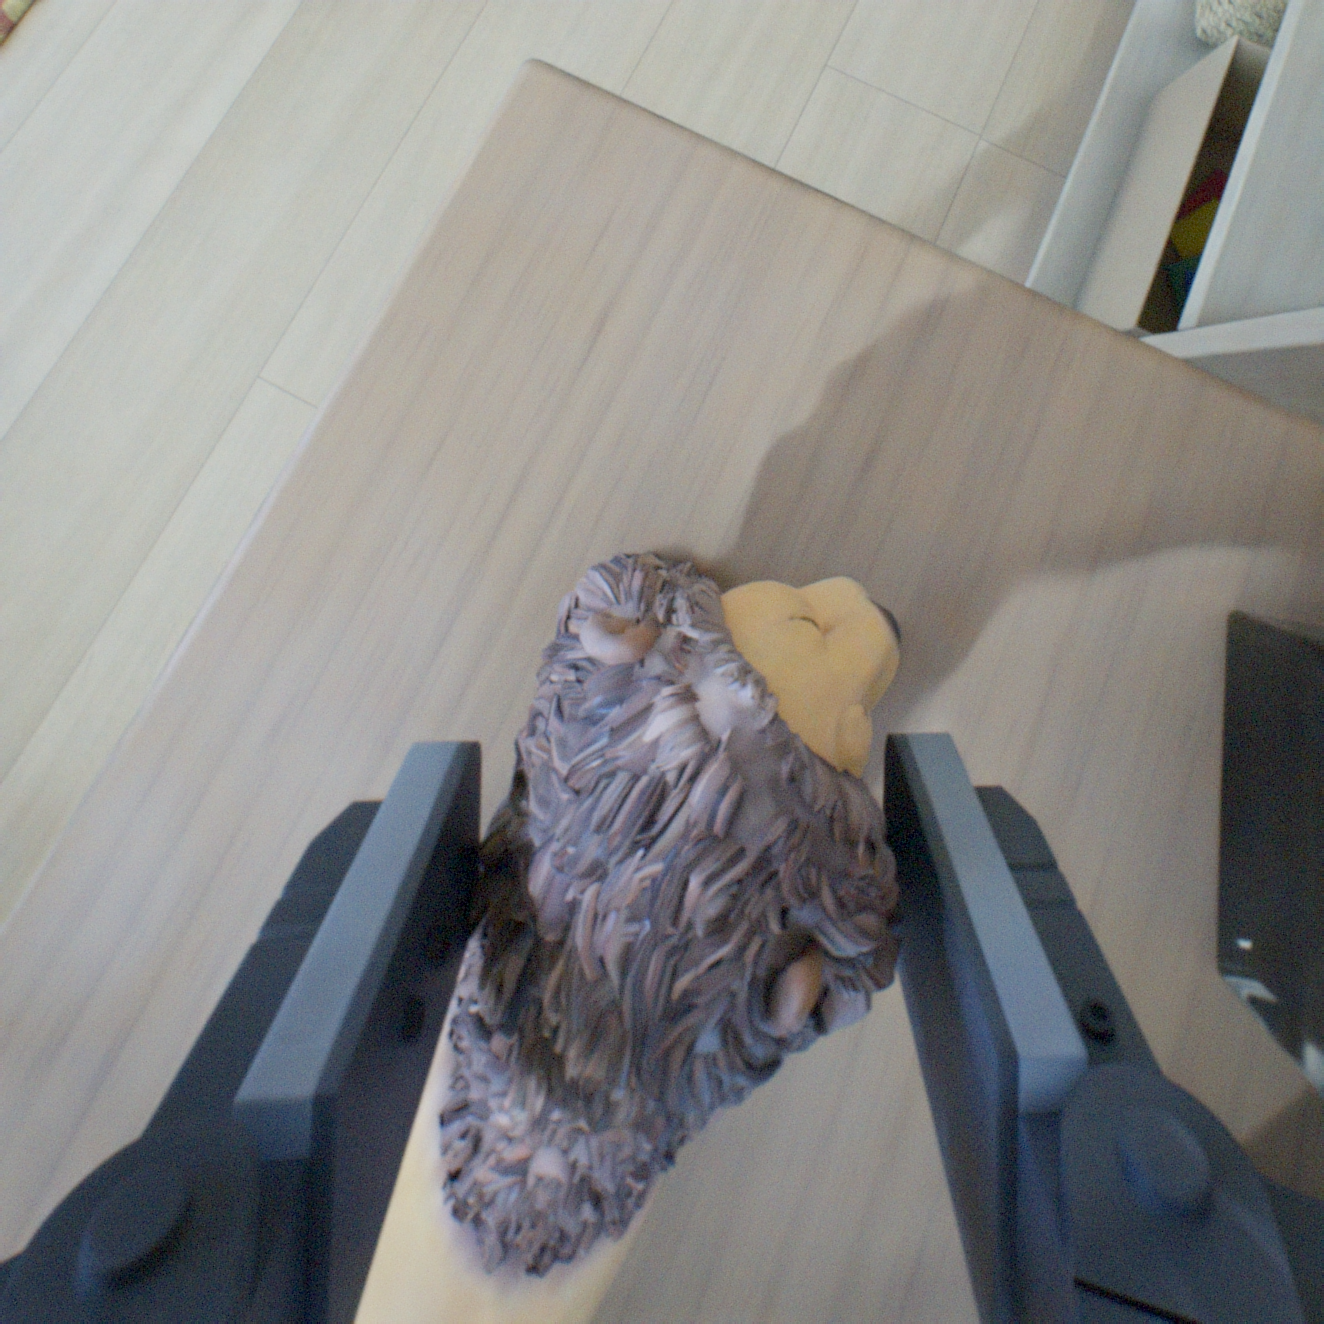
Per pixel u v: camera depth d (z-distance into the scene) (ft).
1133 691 0.498
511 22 3.209
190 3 3.194
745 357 0.541
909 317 0.550
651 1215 0.434
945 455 0.529
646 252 0.556
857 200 3.073
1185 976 0.464
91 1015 0.448
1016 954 0.228
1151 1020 0.459
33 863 2.506
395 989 0.228
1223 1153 0.184
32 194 2.997
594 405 0.531
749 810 0.224
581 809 0.241
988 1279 0.208
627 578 0.285
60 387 2.836
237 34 3.168
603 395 0.533
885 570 0.512
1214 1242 0.170
